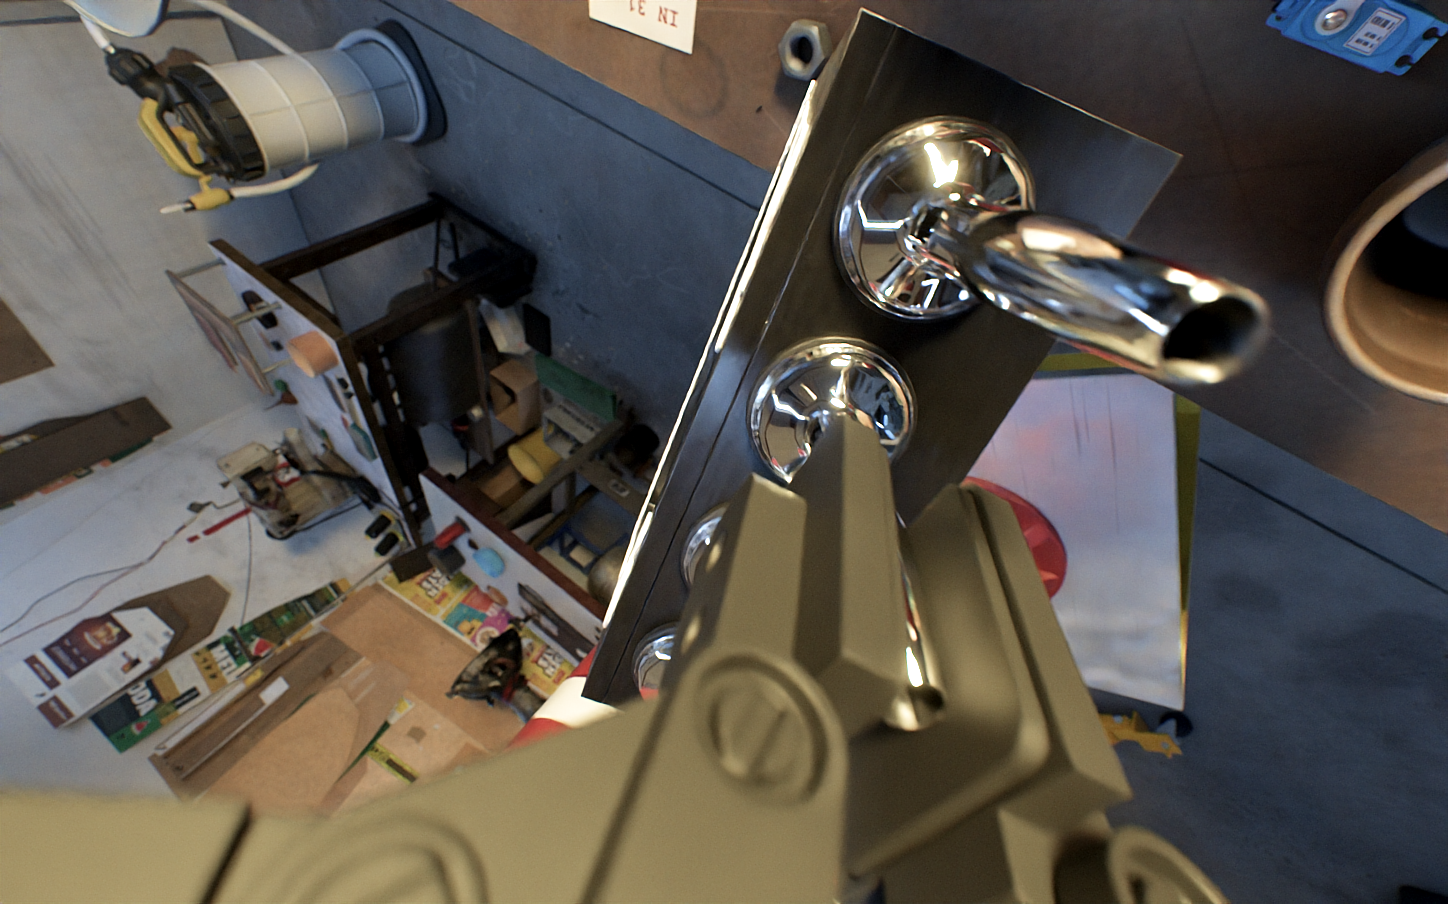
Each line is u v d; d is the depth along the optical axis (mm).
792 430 110
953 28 335
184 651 2533
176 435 3119
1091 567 596
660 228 1667
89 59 2109
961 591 61
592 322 2100
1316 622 1263
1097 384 488
